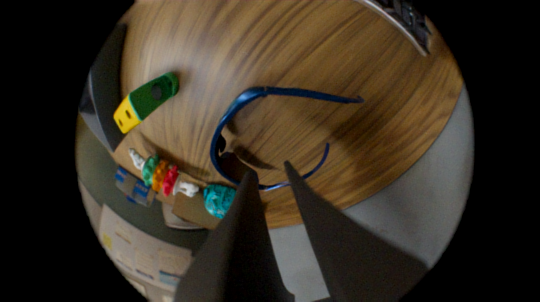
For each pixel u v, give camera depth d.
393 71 0.066
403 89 0.079
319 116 0.115
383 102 0.099
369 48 0.057
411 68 0.051
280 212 0.245
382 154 0.120
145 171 0.100
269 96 0.097
